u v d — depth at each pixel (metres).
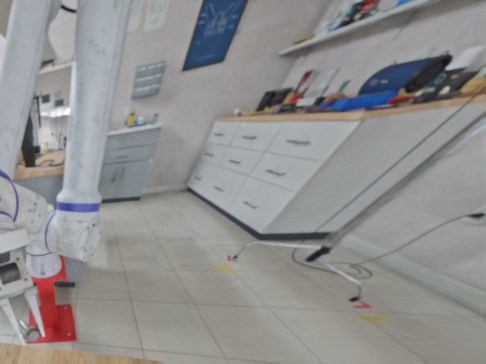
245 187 1.788
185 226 2.041
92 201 0.512
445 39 1.092
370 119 1.045
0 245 0.241
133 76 2.155
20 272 0.311
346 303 1.088
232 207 1.928
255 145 1.711
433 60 1.009
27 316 1.358
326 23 1.538
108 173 2.608
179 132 2.434
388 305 1.043
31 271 0.825
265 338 0.999
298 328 1.015
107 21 0.326
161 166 2.739
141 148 2.338
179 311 1.207
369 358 0.863
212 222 2.026
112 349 1.072
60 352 0.448
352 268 1.278
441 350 0.848
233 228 1.875
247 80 2.029
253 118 1.727
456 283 1.007
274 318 1.079
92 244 0.619
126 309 1.280
